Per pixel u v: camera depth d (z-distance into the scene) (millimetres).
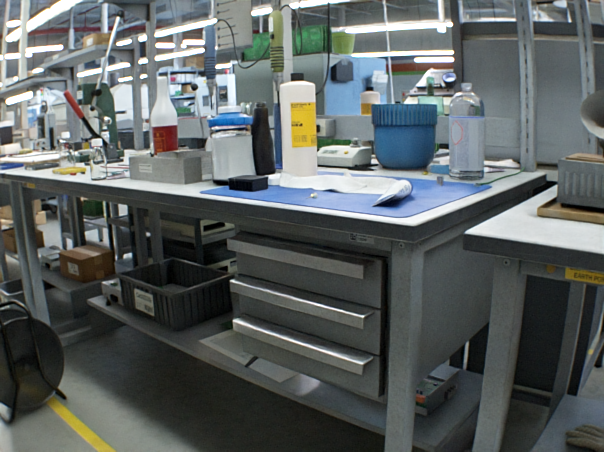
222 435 1751
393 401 929
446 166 1333
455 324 1143
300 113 1204
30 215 1986
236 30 1926
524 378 1613
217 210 1063
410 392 919
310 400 1423
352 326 968
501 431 821
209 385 2103
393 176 1288
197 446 1683
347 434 1741
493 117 1477
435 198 969
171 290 2159
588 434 1069
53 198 6247
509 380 792
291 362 1094
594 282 657
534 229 721
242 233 1124
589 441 1042
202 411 1906
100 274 2528
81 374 2164
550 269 693
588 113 962
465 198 974
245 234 1115
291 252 986
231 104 7302
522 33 1264
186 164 1258
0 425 1681
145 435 1735
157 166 1321
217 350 1746
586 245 626
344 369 1001
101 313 2301
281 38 1283
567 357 1308
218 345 1785
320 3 8072
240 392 2047
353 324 922
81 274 2455
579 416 1196
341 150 1501
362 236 909
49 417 1796
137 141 2509
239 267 1142
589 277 661
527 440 1585
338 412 1359
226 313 2071
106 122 2039
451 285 1094
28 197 1969
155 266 2239
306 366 1067
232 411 1908
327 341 1017
